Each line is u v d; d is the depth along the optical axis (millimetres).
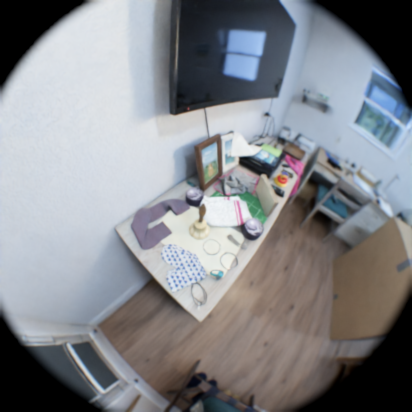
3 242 208
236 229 612
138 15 195
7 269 227
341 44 734
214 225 592
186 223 608
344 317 817
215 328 979
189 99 386
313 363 696
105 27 173
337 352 706
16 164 195
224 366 771
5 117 128
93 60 213
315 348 791
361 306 702
